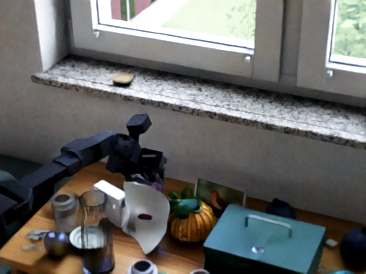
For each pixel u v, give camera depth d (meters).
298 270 1.583
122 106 2.015
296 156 1.857
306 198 1.907
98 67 2.097
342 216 1.887
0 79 2.160
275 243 1.664
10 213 1.301
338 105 1.877
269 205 1.804
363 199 1.835
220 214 1.884
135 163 1.596
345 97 1.869
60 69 2.088
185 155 2.006
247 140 1.896
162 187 1.883
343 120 1.808
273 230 1.706
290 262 1.606
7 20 2.038
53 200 1.907
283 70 1.906
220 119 1.860
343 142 1.743
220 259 1.658
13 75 2.130
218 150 1.951
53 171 1.415
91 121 2.090
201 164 1.998
